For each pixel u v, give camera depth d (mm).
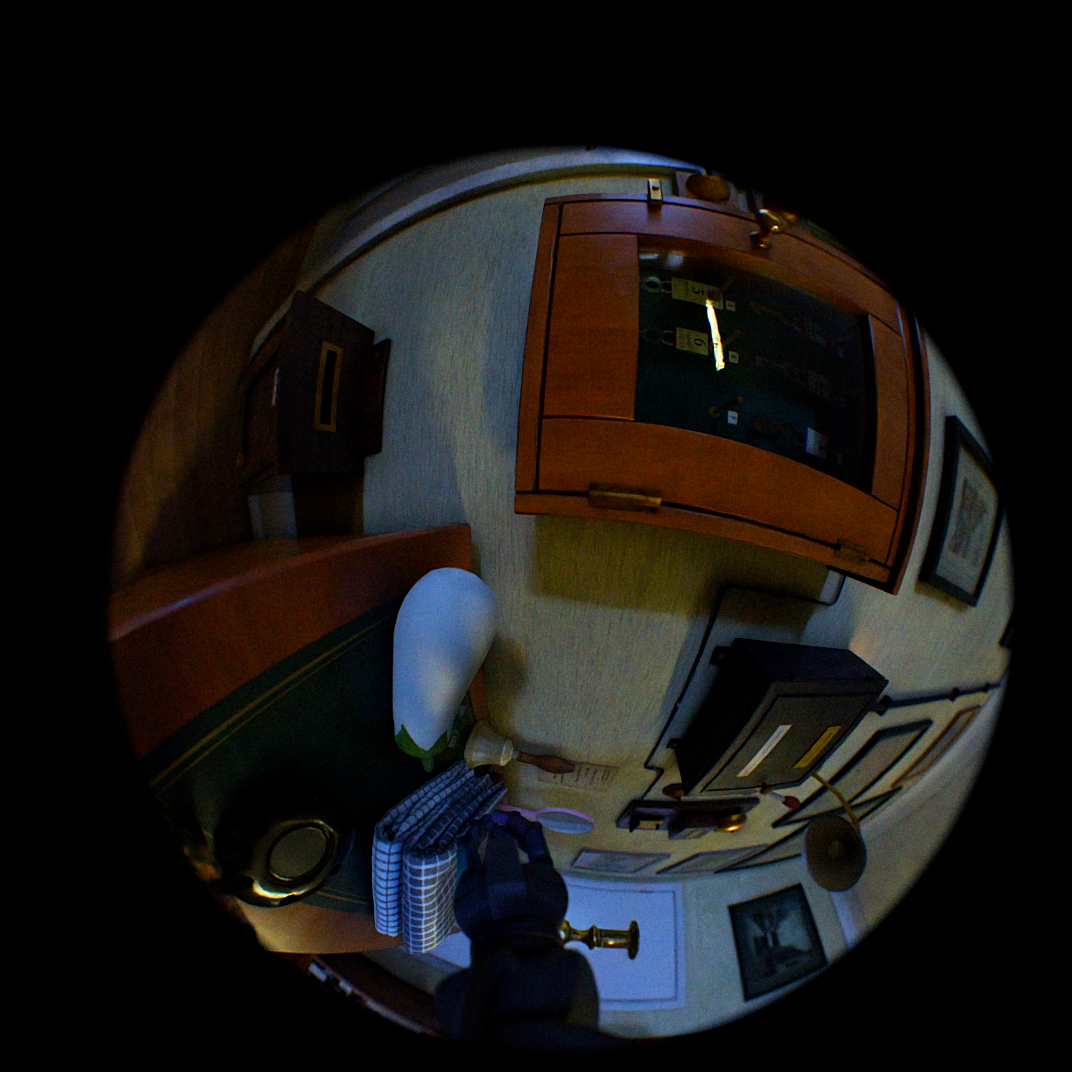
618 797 458
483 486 254
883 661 210
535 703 368
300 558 81
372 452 257
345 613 112
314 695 89
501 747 298
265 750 55
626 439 134
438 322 172
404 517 288
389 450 253
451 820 152
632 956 105
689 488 138
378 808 123
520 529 266
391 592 150
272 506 345
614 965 442
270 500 340
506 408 215
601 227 57
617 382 119
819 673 180
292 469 162
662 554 246
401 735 136
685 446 127
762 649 233
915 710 210
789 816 418
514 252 119
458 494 263
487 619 154
